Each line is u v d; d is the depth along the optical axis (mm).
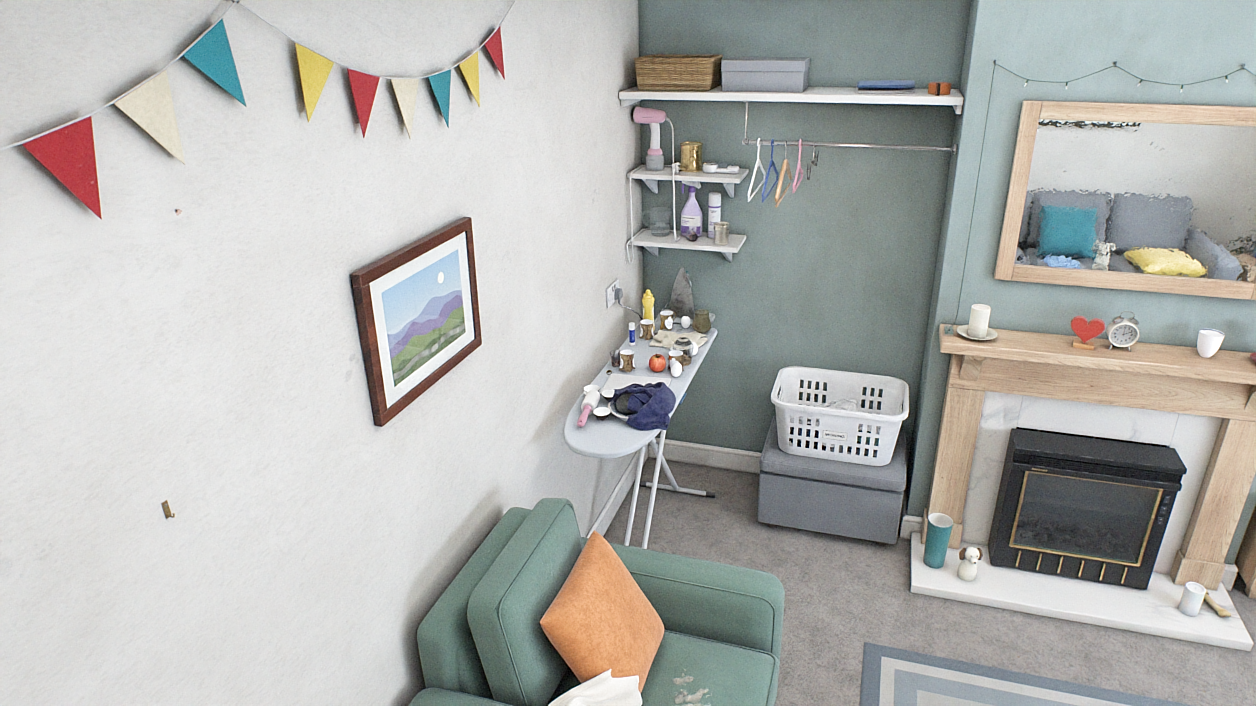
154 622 1293
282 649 1607
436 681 2069
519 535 2221
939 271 3159
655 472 3334
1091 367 2815
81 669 1170
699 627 2466
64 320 1094
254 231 1421
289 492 1583
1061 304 2952
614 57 3131
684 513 3757
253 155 1399
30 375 1055
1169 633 2929
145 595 1271
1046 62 2659
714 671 2290
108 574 1201
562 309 2886
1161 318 2860
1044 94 2699
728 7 3235
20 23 992
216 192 1329
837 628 3044
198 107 1274
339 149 1620
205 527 1381
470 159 2137
